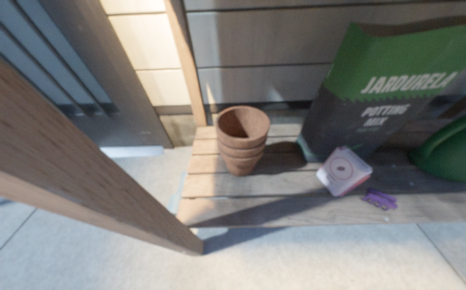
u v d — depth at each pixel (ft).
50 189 0.292
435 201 1.273
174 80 1.820
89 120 2.321
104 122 2.357
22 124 0.254
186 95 1.977
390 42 0.757
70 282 1.512
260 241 1.708
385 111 1.085
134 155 2.699
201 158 1.690
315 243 1.678
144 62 1.659
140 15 1.376
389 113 1.099
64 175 0.315
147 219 0.610
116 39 1.456
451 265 1.518
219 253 1.642
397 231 1.734
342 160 1.141
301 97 2.026
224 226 1.193
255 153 1.131
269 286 1.445
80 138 0.351
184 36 1.290
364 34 0.809
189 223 1.213
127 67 1.655
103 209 0.407
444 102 2.101
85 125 2.398
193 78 1.571
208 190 1.412
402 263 1.533
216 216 1.244
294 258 1.590
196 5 1.310
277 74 1.783
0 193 0.296
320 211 1.246
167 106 2.121
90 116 2.263
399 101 1.024
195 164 1.633
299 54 1.621
